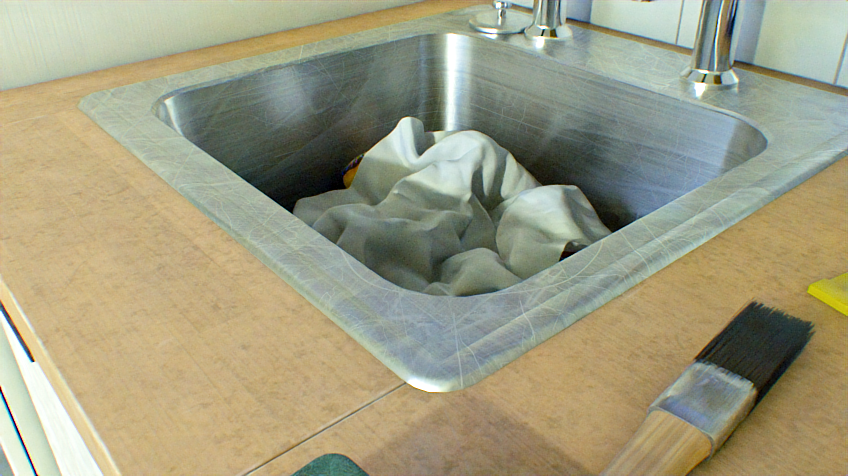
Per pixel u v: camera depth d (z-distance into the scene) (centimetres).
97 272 38.1
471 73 76.0
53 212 43.6
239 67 65.8
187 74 63.9
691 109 57.9
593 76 64.3
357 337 33.1
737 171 46.9
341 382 30.8
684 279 37.0
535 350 32.4
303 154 71.2
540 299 35.3
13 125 55.3
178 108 61.3
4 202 44.8
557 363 31.7
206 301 35.8
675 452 25.6
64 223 42.5
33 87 62.5
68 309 35.4
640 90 61.0
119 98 59.3
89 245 40.4
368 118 74.8
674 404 27.5
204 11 71.1
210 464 27.1
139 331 33.9
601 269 37.4
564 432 28.3
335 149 73.4
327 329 33.8
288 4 76.6
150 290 36.7
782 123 53.6
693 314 34.6
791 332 31.4
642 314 34.6
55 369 31.7
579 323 34.1
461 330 33.3
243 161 67.2
